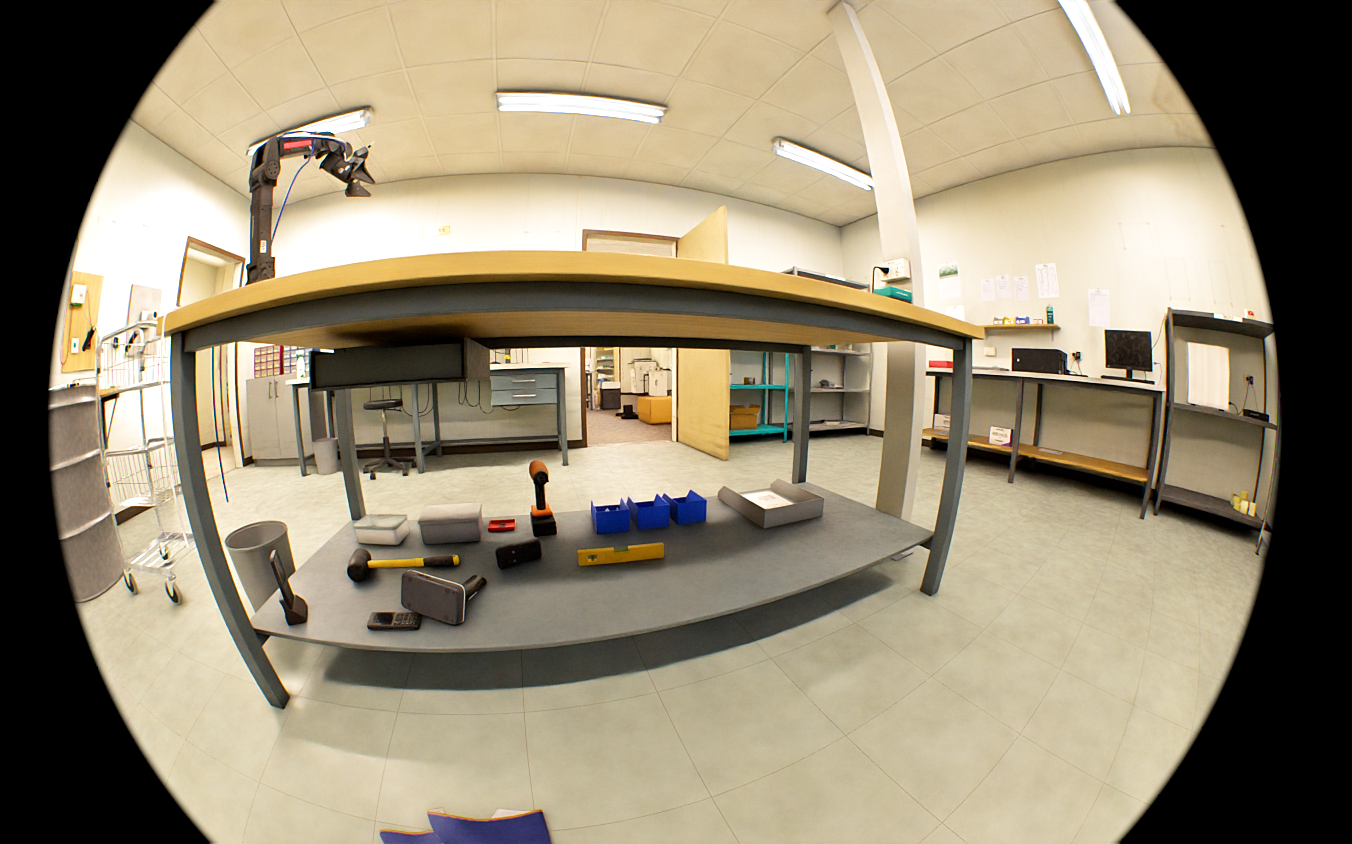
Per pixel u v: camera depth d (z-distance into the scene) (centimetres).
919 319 71.0
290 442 228.4
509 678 71.2
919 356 116.1
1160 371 93.3
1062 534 108.6
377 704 51.6
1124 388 104.7
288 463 232.1
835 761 46.7
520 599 75.2
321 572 68.5
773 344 154.1
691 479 247.0
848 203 348.5
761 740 55.4
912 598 96.5
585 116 218.8
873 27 102.8
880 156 110.8
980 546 120.0
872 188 302.6
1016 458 191.1
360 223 249.4
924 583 98.1
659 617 71.5
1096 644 42.5
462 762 44.5
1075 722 26.4
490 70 148.9
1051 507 140.9
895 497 126.3
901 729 49.9
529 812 36.2
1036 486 179.2
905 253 112.1
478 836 28.5
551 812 37.9
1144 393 89.5
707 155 282.4
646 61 161.3
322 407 258.0
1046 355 167.1
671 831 35.9
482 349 101.7
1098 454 155.1
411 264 39.6
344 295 39.6
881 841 26.1
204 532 30.2
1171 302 71.7
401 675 63.2
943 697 54.4
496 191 292.1
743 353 396.5
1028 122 117.5
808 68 154.2
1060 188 145.1
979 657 62.2
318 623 49.8
